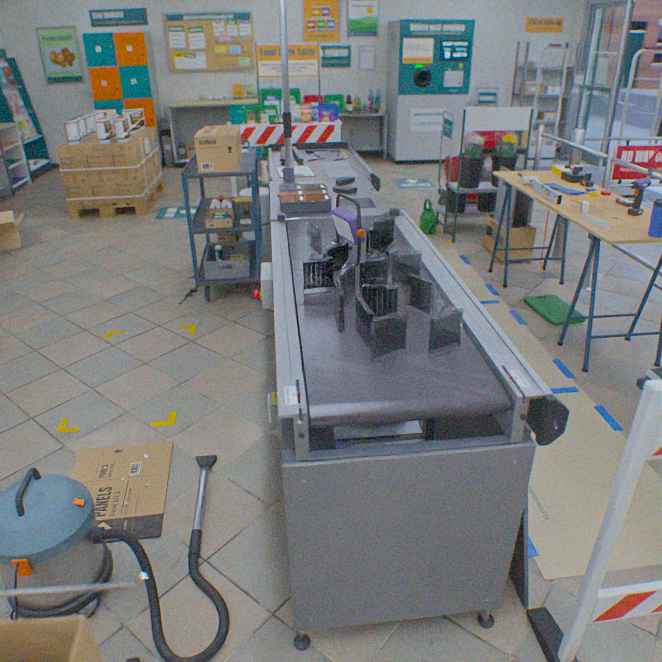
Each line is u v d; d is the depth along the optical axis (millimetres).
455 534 1459
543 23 7983
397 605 1574
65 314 3724
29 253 4835
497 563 1535
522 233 4325
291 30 7701
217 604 1754
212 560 1941
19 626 797
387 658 1617
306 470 1299
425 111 7592
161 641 1633
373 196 2983
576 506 2135
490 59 8153
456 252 4685
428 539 1456
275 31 7685
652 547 1946
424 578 1530
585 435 2519
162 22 7475
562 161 8163
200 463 2341
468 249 4757
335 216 2084
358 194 3024
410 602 1574
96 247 4940
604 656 1599
